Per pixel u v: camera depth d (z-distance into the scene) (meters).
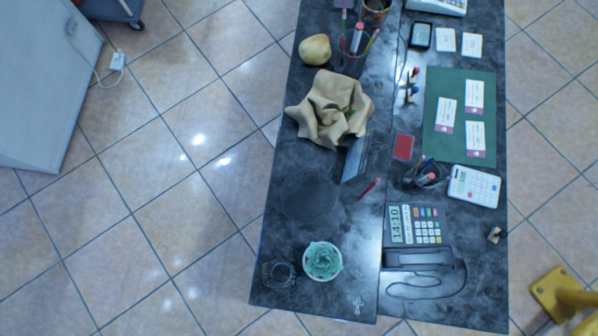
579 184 1.840
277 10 2.181
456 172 0.969
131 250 1.800
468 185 0.961
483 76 1.066
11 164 1.807
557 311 1.646
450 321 0.885
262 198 1.859
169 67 2.088
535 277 1.720
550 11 2.134
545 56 2.051
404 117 1.039
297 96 0.844
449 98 1.049
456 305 0.895
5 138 1.550
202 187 1.883
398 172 0.994
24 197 1.890
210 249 1.793
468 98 1.047
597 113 1.947
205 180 1.895
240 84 2.047
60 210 1.866
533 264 1.737
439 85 1.061
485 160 0.994
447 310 0.892
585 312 1.672
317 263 0.647
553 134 1.919
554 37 2.084
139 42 2.141
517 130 1.930
